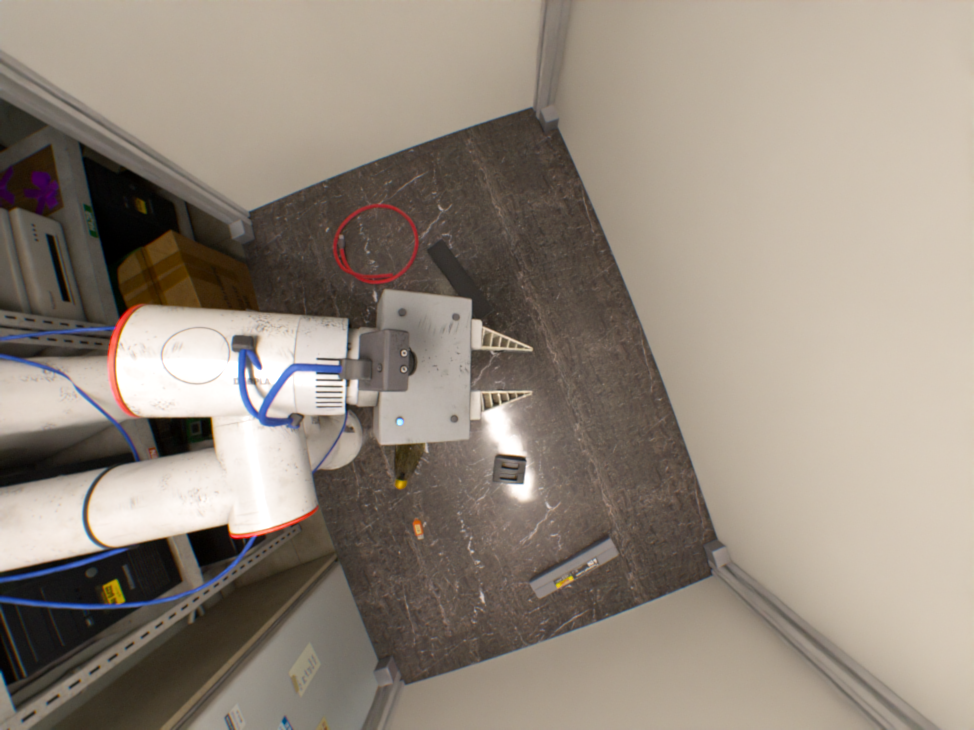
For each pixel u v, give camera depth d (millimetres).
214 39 423
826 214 277
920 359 241
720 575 669
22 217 865
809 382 357
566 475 729
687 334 577
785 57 257
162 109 480
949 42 166
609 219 710
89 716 748
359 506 729
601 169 658
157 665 916
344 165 757
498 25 556
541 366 745
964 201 186
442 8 498
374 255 764
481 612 712
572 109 673
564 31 569
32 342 751
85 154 1398
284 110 569
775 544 512
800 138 273
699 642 565
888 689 356
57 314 873
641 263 648
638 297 714
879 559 329
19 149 1001
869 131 222
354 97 598
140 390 181
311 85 544
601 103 561
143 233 1304
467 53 591
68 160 995
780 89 272
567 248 761
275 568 1428
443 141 780
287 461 295
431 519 726
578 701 539
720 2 289
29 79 362
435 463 733
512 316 752
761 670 475
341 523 727
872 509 323
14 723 498
